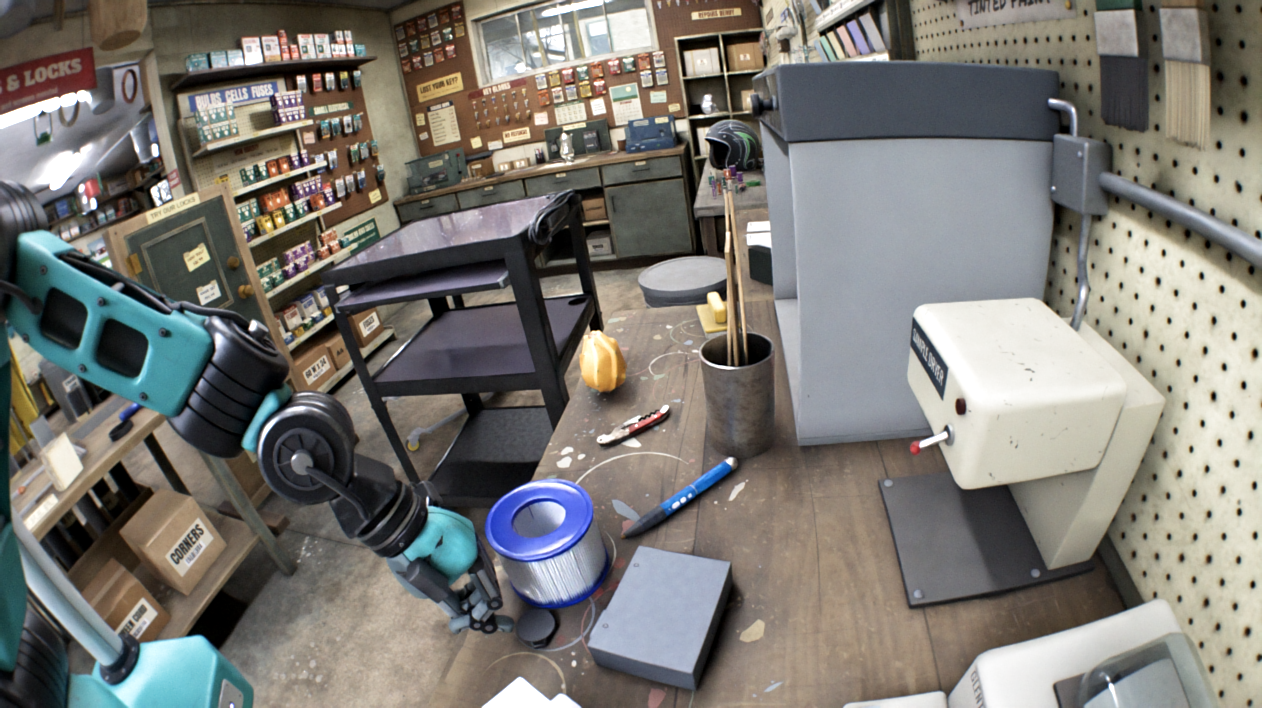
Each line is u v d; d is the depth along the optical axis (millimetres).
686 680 338
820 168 446
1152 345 284
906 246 464
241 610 1378
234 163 2426
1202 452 213
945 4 574
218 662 360
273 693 1074
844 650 349
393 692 1132
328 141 3289
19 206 141
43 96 968
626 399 759
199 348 242
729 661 365
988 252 447
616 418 719
